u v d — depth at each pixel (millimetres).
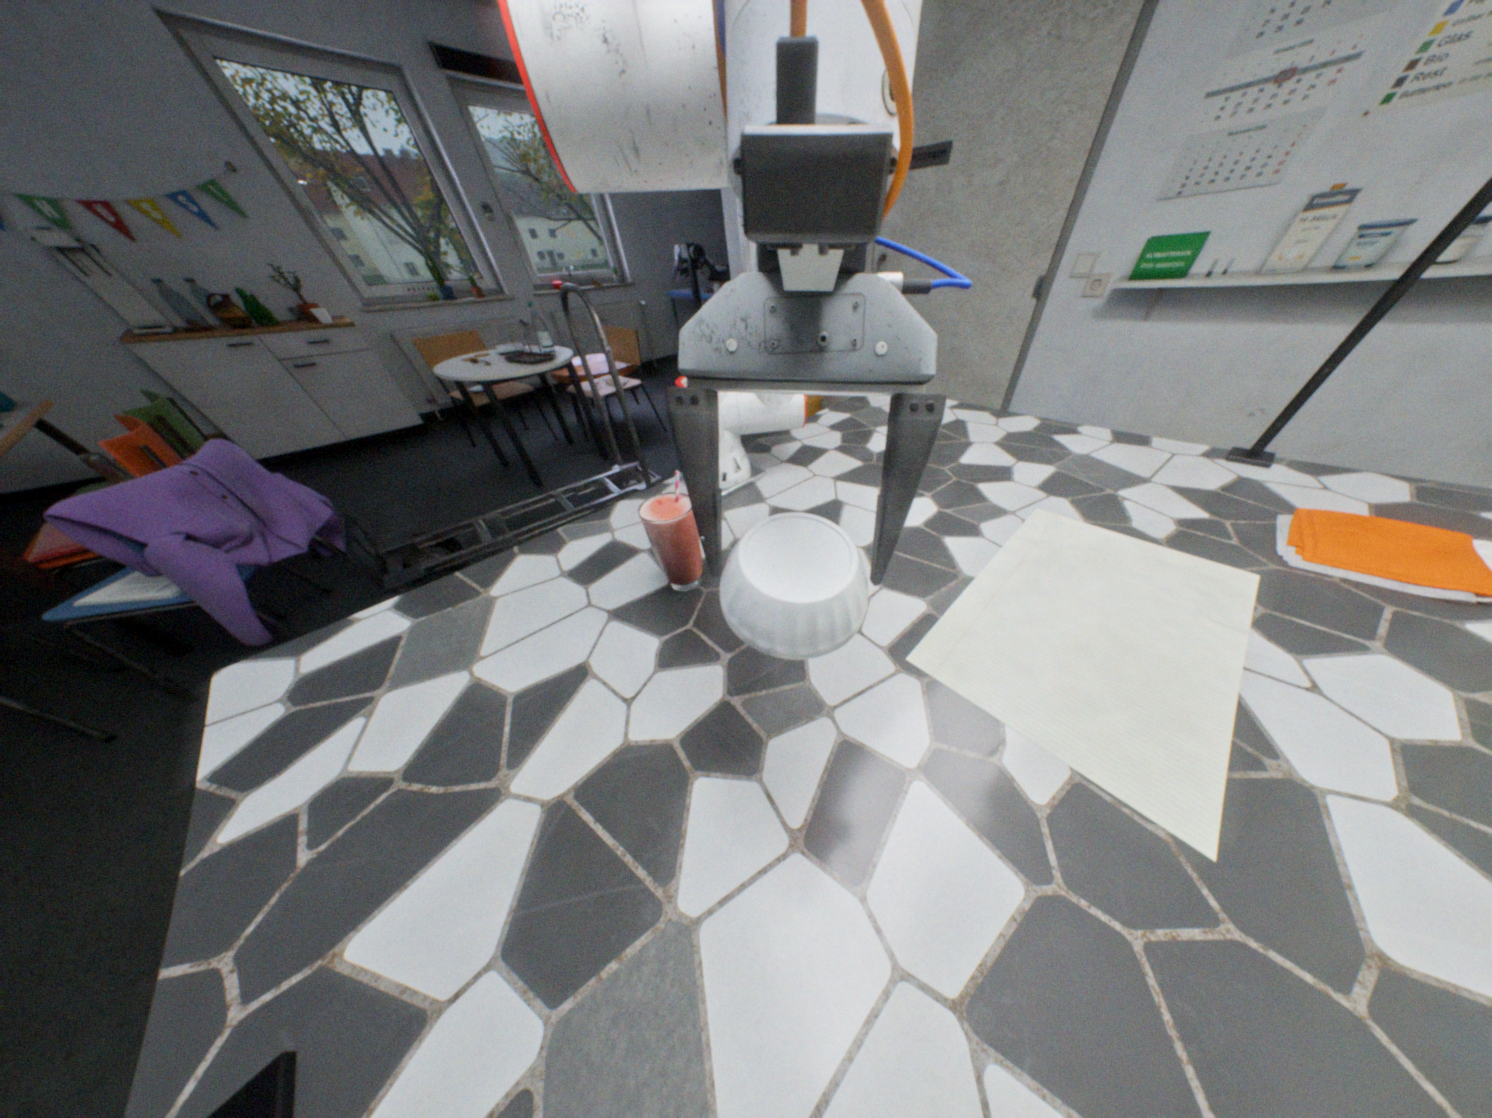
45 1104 937
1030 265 1886
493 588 676
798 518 256
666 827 391
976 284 2057
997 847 367
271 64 2939
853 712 469
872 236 121
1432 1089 282
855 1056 287
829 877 356
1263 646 517
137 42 2622
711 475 221
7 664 1836
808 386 209
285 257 3147
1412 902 343
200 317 3027
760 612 217
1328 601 568
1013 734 442
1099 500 780
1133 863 358
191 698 1616
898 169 160
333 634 617
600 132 233
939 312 2231
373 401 3405
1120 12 1466
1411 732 438
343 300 3386
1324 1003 304
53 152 2587
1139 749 427
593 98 224
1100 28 1503
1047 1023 295
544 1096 285
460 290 3887
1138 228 1638
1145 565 636
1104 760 419
